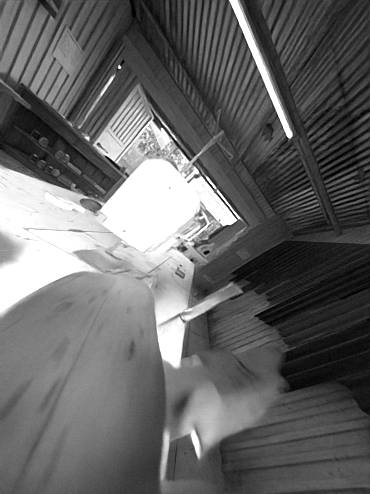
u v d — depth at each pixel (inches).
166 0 47.80
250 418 2.00
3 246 6.24
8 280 5.43
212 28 46.54
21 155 62.02
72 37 49.41
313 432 25.06
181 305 14.24
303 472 22.66
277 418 29.33
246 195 93.41
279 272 65.93
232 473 27.17
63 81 56.87
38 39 45.88
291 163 65.15
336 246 56.34
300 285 51.19
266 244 98.94
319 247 61.99
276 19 37.69
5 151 60.54
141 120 82.25
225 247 113.27
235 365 2.25
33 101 52.68
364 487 18.85
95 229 13.41
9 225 7.24
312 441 24.55
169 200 8.19
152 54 59.66
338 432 23.59
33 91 54.23
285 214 94.38
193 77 62.20
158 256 20.78
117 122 74.38
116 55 58.63
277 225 91.95
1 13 39.19
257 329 52.05
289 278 57.79
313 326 36.85
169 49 57.50
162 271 17.55
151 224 8.89
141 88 67.87
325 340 31.79
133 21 55.02
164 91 65.42
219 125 70.87
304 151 48.85
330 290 42.13
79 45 52.00
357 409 24.41
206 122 73.92
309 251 64.88
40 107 53.62
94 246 11.11
